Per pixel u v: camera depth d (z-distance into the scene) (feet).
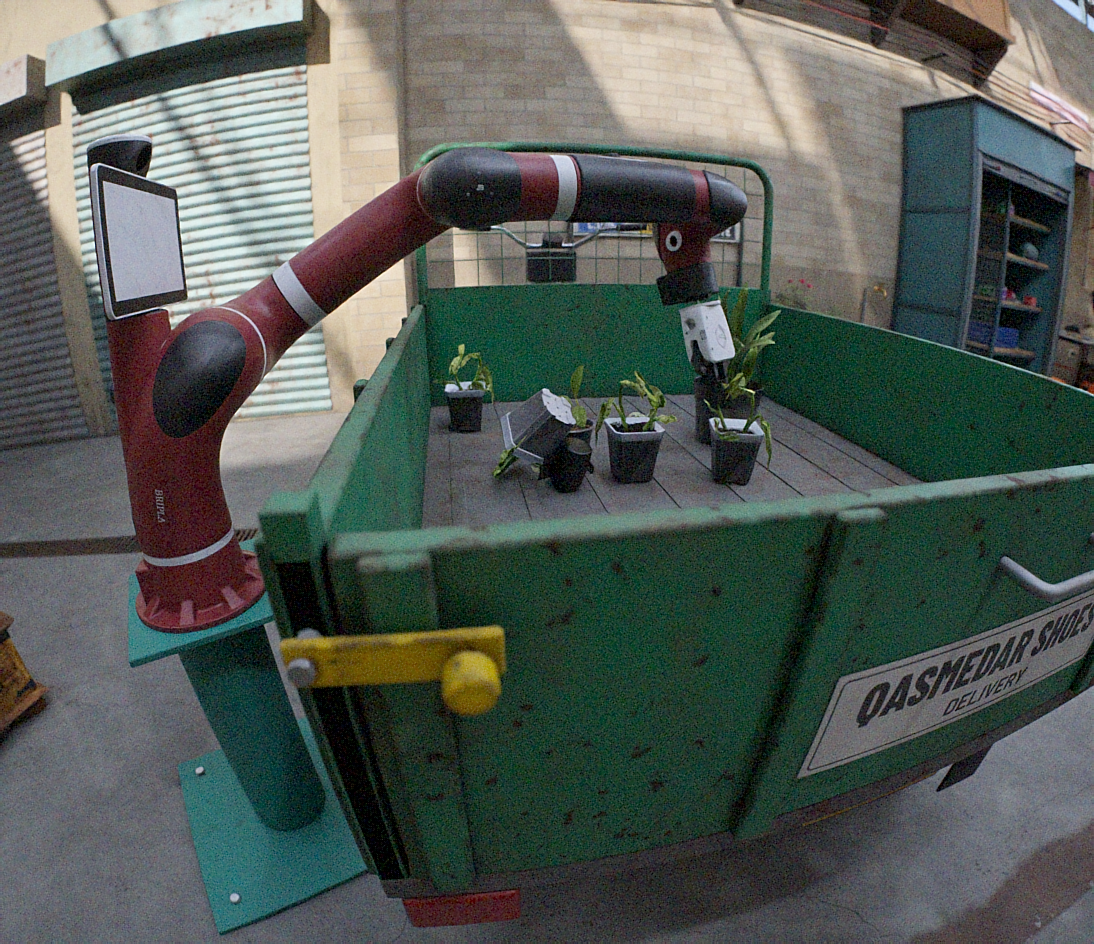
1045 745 2.798
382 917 2.375
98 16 7.086
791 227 11.069
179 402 1.782
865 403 3.499
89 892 2.160
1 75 6.466
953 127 8.688
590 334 4.609
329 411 11.486
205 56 8.046
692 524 0.751
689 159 4.086
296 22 7.580
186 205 9.240
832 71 9.573
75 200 8.690
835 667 0.873
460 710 0.640
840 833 2.647
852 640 0.904
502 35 8.824
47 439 10.570
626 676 0.844
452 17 8.549
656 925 2.306
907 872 2.287
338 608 0.728
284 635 0.797
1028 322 11.377
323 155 9.371
